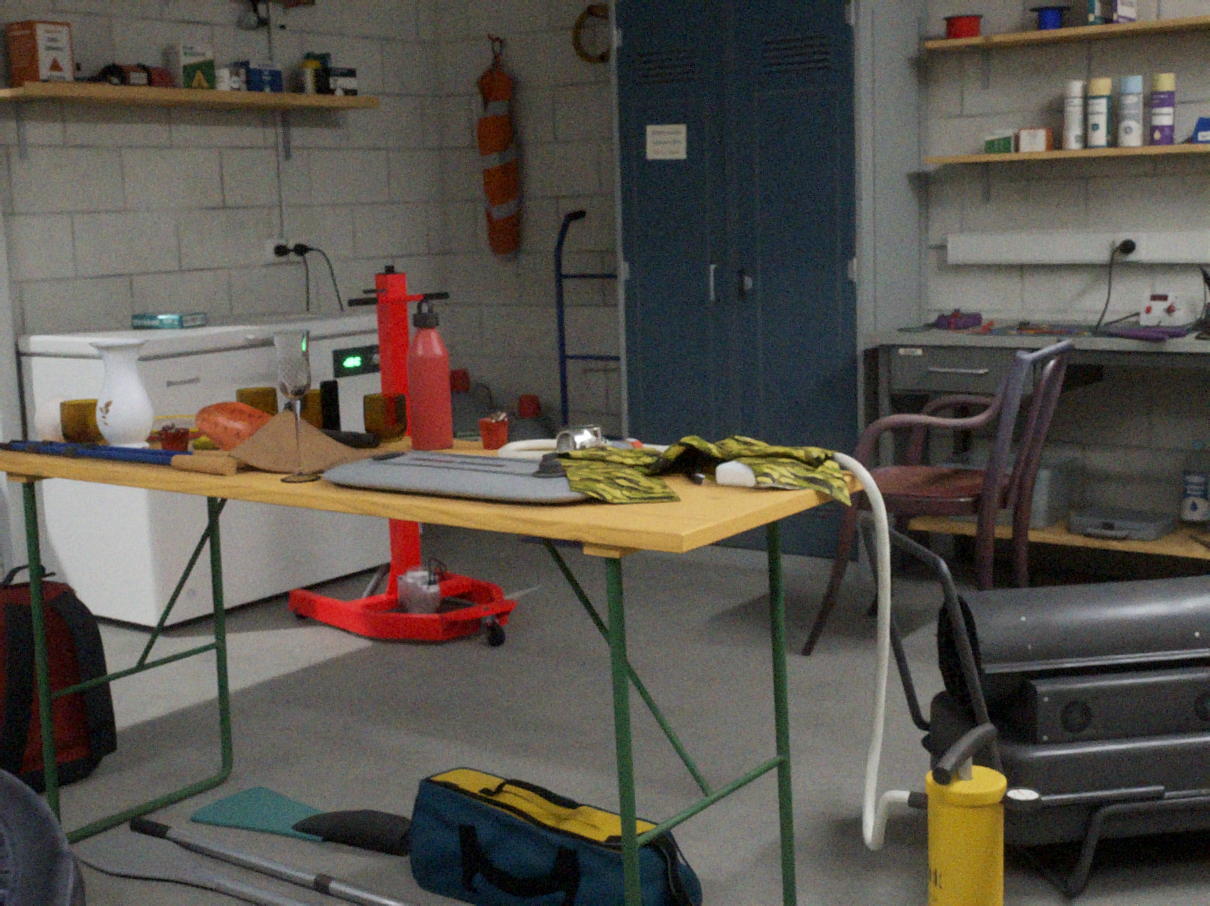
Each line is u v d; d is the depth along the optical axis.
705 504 2.227
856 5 4.648
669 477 2.450
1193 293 4.553
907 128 4.934
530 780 3.337
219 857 2.971
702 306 5.112
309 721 3.773
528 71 5.946
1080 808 2.661
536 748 3.532
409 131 6.101
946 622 2.857
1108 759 2.656
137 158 5.115
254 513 4.793
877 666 2.454
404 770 3.422
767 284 4.959
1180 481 4.748
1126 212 4.726
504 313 6.184
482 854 2.703
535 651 4.299
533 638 4.428
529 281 6.089
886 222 4.862
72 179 4.928
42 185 4.845
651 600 4.804
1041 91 4.822
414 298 4.514
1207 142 4.389
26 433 4.857
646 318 5.246
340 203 5.838
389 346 4.504
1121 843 2.916
